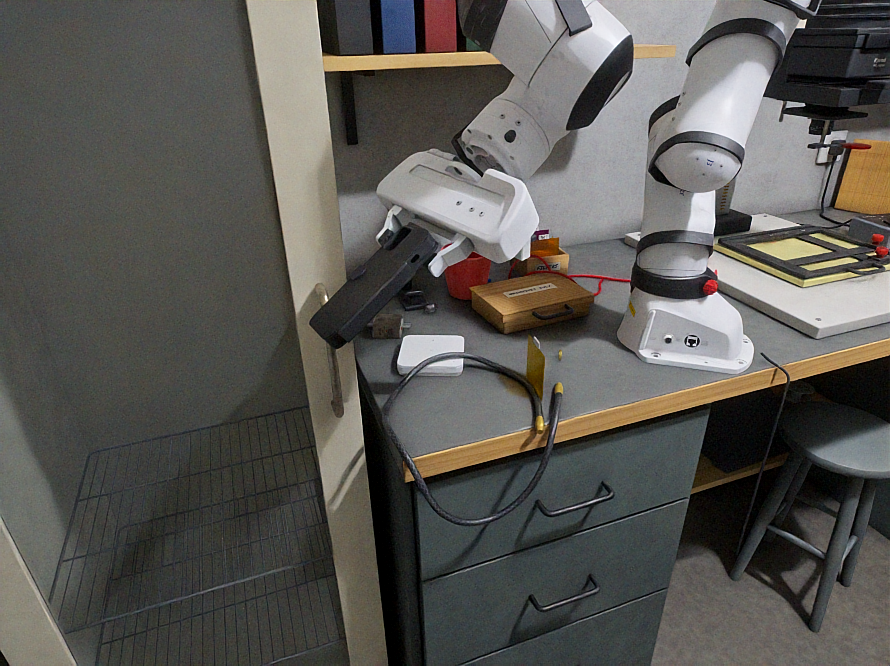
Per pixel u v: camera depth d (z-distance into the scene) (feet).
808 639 4.920
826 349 3.293
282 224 2.195
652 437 3.107
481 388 3.000
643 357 3.203
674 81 4.579
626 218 4.994
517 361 3.233
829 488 6.376
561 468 2.962
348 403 2.647
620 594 3.678
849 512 4.519
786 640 4.915
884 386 5.601
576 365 3.185
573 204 4.748
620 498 3.243
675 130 2.659
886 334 3.436
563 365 3.187
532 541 3.138
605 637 3.844
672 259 3.027
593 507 3.194
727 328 3.076
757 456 5.381
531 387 2.942
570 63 1.763
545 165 4.507
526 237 1.921
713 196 3.062
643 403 2.885
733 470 5.221
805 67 3.694
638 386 2.991
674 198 3.050
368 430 3.319
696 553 5.733
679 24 4.383
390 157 4.063
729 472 5.208
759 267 4.121
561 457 2.926
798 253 4.265
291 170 2.122
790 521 6.077
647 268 3.135
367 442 3.448
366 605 3.278
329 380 2.560
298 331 2.409
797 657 4.783
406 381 2.987
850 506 4.503
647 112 4.616
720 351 3.120
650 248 3.082
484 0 1.755
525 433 2.690
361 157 3.994
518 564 3.183
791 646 4.867
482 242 1.855
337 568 3.074
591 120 1.945
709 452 5.434
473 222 1.903
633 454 3.114
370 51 3.039
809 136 5.307
